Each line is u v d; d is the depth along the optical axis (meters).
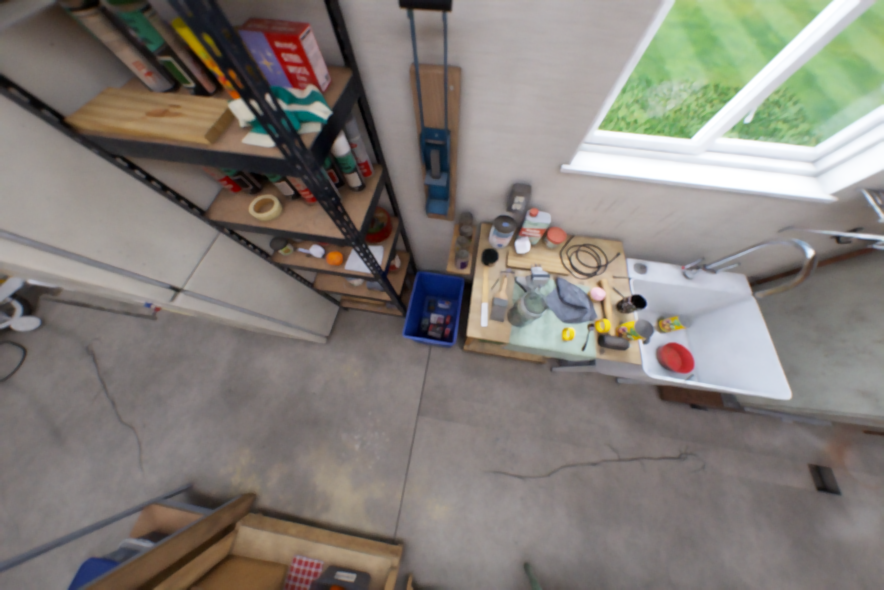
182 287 0.798
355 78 0.608
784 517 1.386
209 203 0.834
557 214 0.998
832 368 0.925
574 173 0.784
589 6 0.456
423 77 0.583
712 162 0.767
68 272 0.559
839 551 1.328
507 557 1.315
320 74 0.542
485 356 1.749
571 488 1.438
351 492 1.428
